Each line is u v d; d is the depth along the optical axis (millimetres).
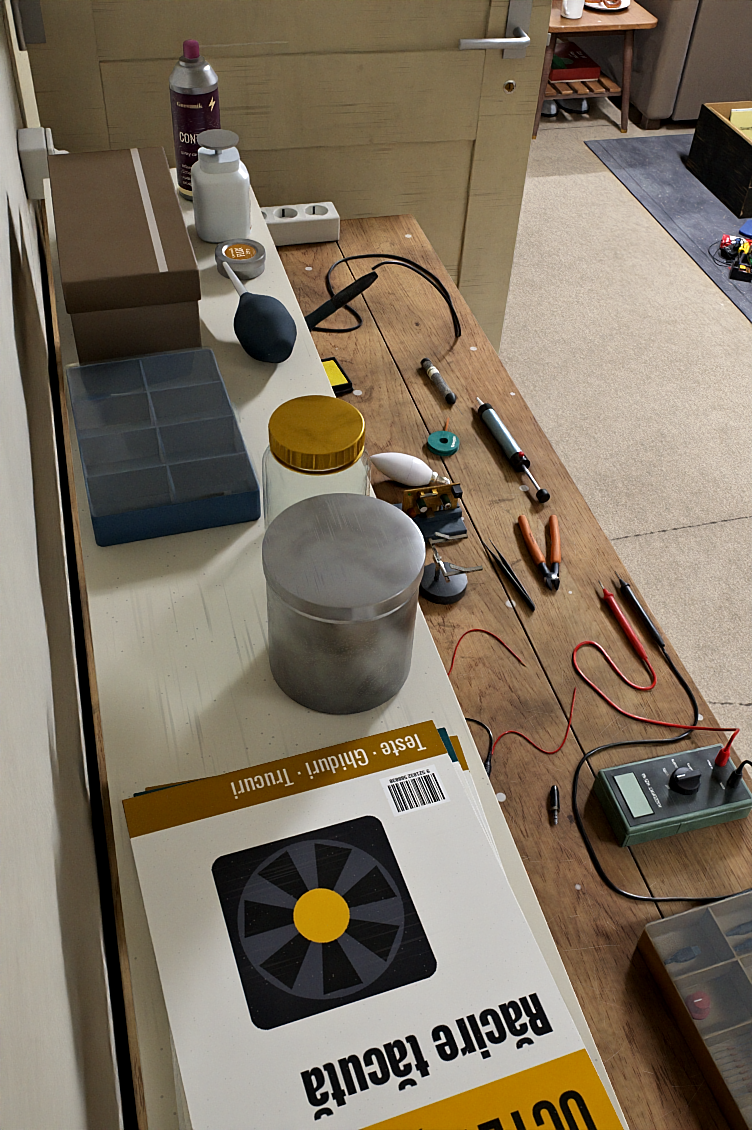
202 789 651
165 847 622
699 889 960
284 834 632
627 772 1009
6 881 430
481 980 575
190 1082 530
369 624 648
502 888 614
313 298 1634
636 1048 857
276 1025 553
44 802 594
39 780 588
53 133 1762
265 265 1117
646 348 3019
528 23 1796
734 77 3988
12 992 401
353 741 682
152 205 1012
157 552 810
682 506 2544
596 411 2796
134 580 789
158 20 1683
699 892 958
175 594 781
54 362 1492
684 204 3656
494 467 1368
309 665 678
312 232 1739
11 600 594
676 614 2293
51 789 637
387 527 678
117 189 1032
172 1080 542
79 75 1706
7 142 1203
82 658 1096
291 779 659
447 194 2011
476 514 1303
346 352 1535
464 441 1402
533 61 1849
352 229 1794
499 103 1891
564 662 1142
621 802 986
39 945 488
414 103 1858
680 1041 862
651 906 946
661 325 3109
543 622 1182
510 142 1949
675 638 2244
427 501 1256
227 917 594
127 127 1782
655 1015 877
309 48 1765
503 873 621
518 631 1171
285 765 666
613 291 3232
